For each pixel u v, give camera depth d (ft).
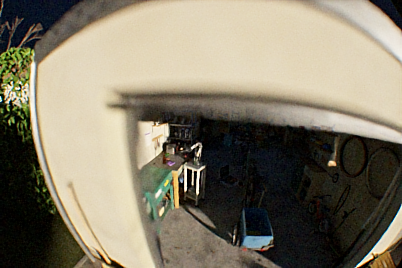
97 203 2.533
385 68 0.677
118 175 2.361
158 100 1.478
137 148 2.610
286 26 1.092
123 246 2.854
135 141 2.490
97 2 1.299
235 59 1.339
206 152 19.112
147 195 5.858
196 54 1.410
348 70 0.991
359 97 1.018
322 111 1.117
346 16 0.672
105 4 1.293
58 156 2.577
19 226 3.142
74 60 1.788
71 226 3.386
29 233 3.298
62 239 4.331
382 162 2.605
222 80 1.427
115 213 2.437
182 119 12.071
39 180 4.675
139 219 3.002
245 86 1.391
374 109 0.951
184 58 1.448
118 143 2.339
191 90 2.006
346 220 4.142
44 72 2.108
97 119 1.926
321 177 7.245
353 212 3.816
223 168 12.388
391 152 2.000
